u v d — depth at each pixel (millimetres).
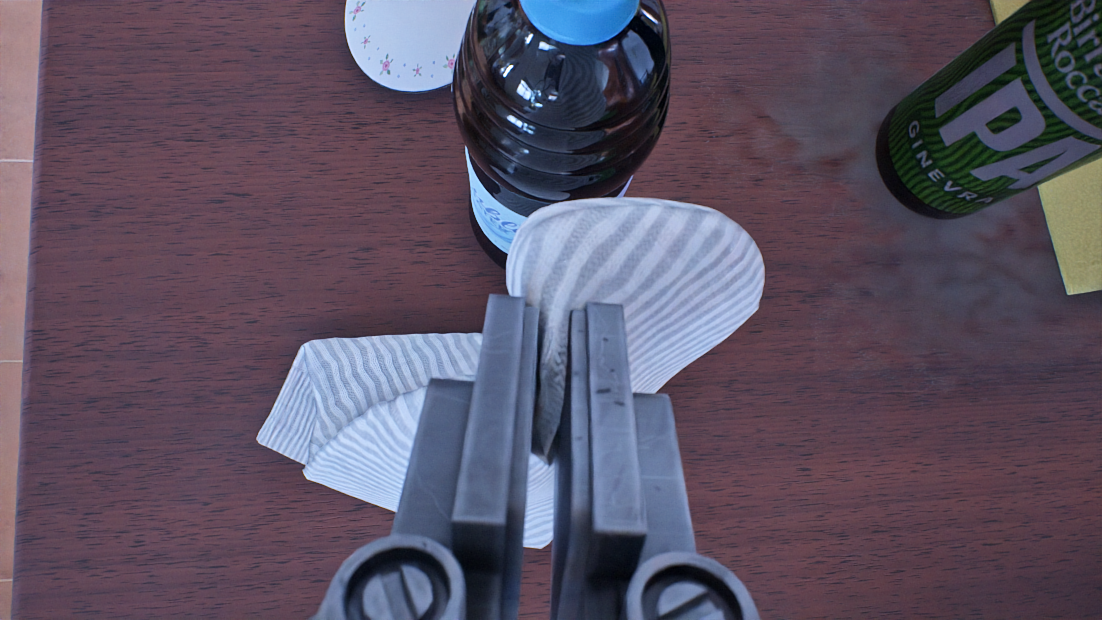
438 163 291
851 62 313
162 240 277
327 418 259
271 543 263
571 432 77
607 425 75
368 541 265
